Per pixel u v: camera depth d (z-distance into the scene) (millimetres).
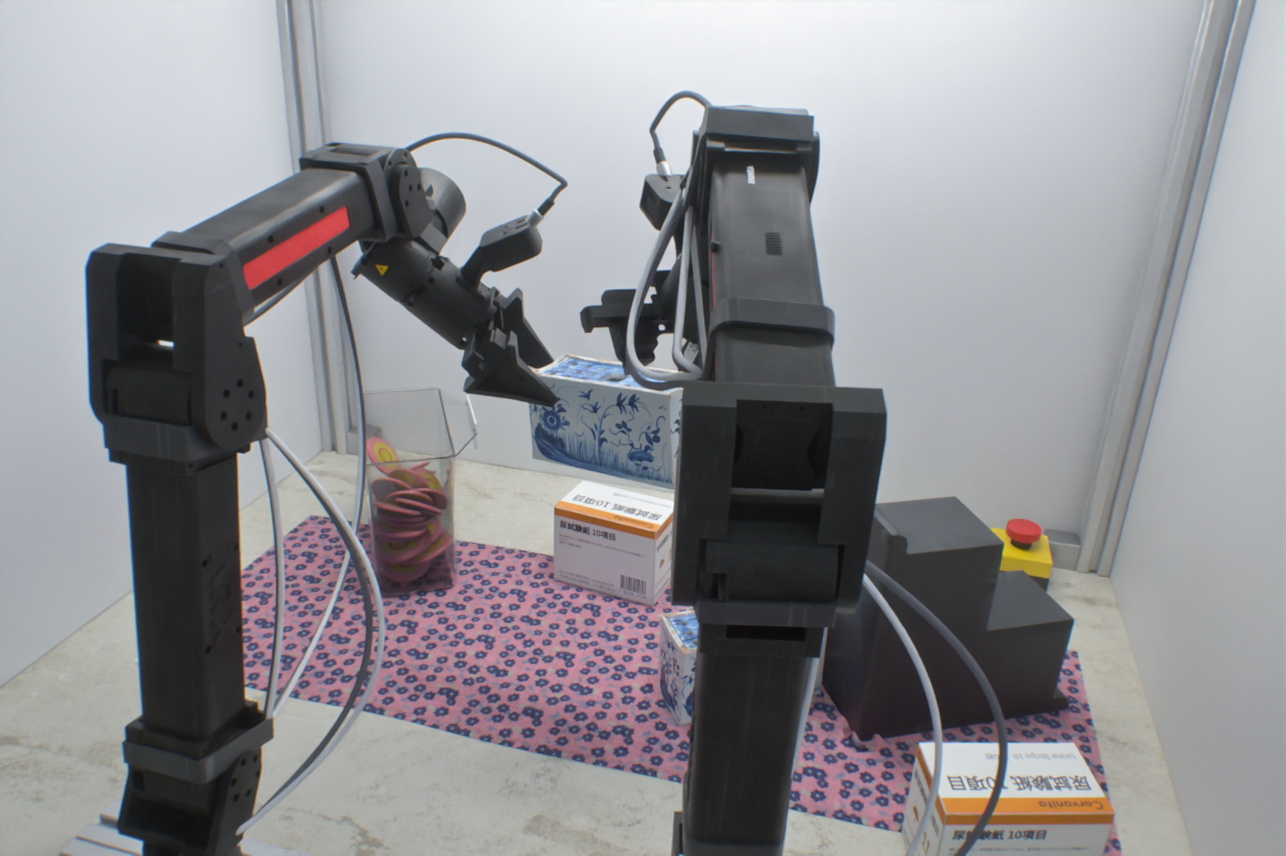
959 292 1183
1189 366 1023
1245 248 902
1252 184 905
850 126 1144
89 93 969
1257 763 726
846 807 860
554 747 914
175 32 1070
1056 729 963
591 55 1191
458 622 1086
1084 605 1168
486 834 819
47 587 1003
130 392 582
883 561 856
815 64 1129
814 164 571
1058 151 1097
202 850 648
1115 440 1162
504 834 820
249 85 1203
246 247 611
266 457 637
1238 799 750
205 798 641
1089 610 1159
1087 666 1059
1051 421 1213
